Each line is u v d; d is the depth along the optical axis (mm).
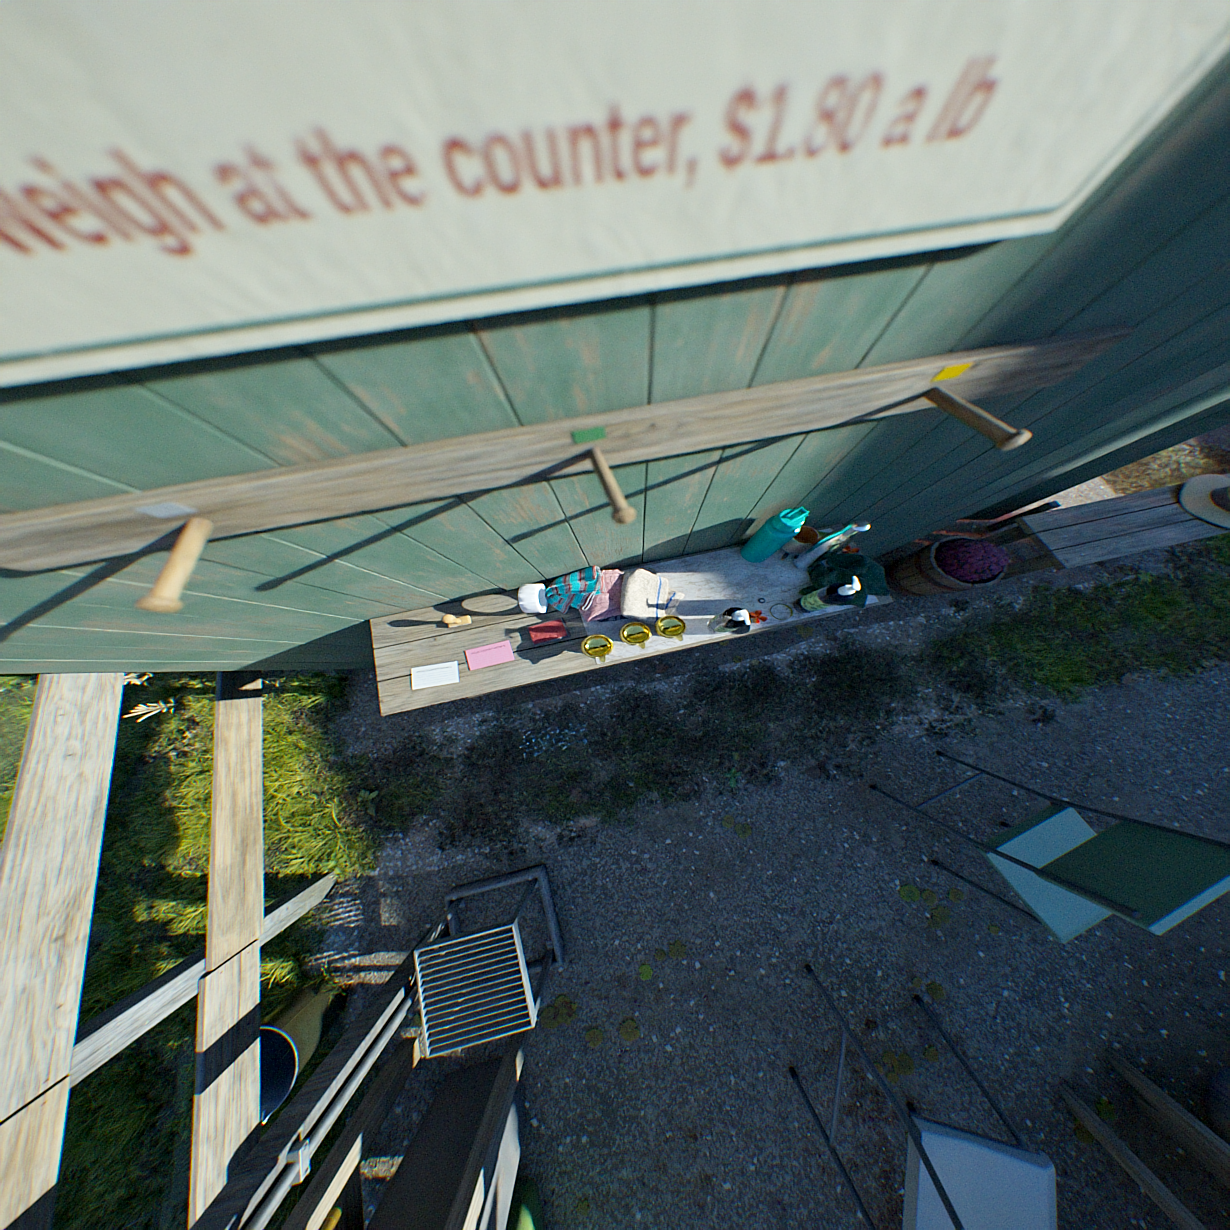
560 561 774
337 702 1615
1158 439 1225
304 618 772
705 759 1527
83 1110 1196
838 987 1266
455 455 353
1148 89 196
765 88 165
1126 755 1525
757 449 497
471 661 837
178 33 123
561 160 173
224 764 1158
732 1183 1105
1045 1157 851
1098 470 1420
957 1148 840
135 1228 1137
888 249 251
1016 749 1535
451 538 558
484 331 255
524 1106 1166
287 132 148
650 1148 1132
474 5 130
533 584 818
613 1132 1145
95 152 142
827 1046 1212
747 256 235
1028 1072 1188
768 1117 1155
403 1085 1122
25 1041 692
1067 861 891
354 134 152
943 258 278
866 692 1621
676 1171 1115
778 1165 1118
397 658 843
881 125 186
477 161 167
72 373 216
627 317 268
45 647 624
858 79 168
